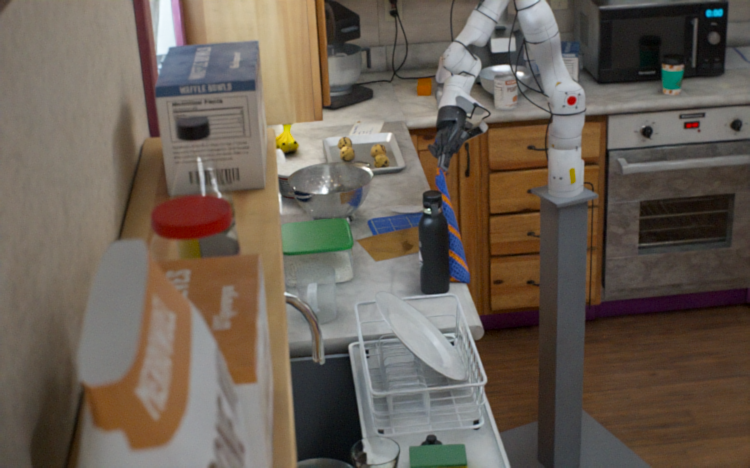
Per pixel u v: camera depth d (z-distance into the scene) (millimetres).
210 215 1109
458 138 2929
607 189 4342
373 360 2684
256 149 1556
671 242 4522
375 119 4161
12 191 918
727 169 4346
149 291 711
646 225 4963
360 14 4611
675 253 4467
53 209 1074
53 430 992
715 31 4345
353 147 3907
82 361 628
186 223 1095
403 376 2422
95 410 612
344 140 3866
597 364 4351
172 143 1544
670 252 4467
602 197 4372
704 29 4338
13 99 946
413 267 3062
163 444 624
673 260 4478
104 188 1387
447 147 2944
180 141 1544
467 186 4280
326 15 4196
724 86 4318
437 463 2246
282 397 1099
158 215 1116
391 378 2420
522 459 3812
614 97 4259
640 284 4506
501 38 4321
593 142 4257
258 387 884
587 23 4474
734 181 4369
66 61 1200
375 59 4676
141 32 1833
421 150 4219
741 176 4363
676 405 4071
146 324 675
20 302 914
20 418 880
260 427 895
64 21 1205
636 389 4180
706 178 4353
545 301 3535
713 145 4302
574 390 3627
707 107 4257
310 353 2753
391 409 2376
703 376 4233
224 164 1561
